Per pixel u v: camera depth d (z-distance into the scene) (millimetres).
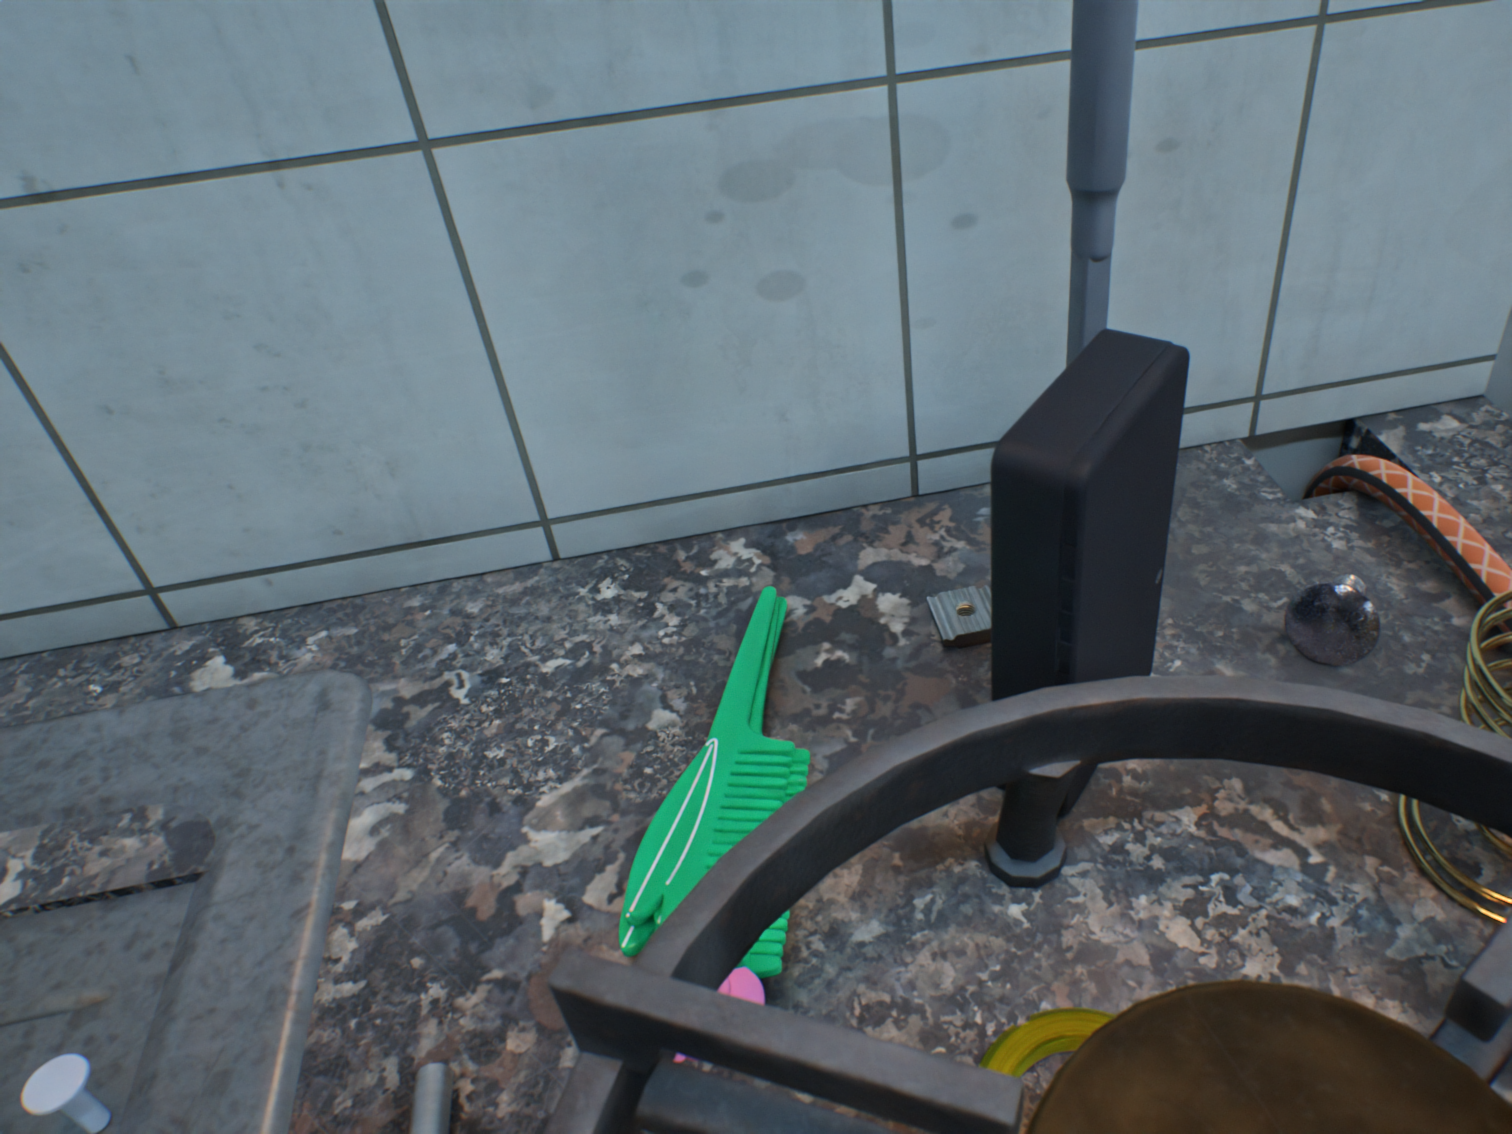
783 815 250
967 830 343
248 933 332
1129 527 305
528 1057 298
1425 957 300
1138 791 350
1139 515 310
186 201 352
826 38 359
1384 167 424
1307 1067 193
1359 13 386
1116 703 267
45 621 434
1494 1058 212
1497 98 416
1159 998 207
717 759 351
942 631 403
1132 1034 201
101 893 351
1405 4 388
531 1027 304
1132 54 292
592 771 373
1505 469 461
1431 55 401
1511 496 448
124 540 419
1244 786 348
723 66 358
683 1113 215
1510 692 323
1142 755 280
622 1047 204
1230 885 322
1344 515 446
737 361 422
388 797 371
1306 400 486
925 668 398
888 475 468
